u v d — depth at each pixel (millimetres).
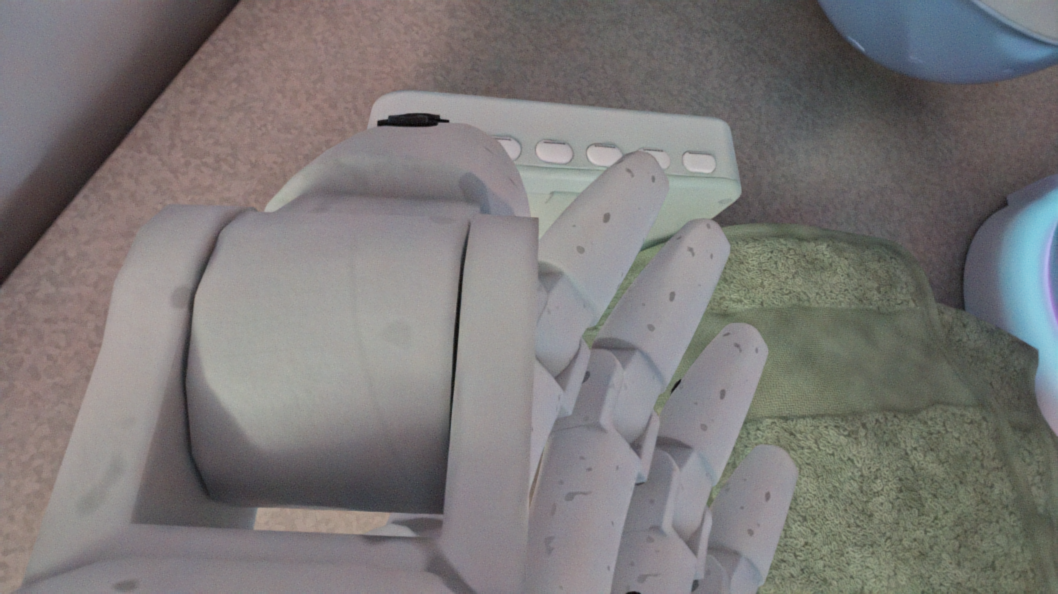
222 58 258
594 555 98
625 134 220
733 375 135
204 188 244
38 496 206
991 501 225
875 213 329
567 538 98
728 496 139
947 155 354
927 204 341
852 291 252
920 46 296
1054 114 387
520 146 208
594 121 218
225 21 262
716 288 241
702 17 331
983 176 357
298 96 263
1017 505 228
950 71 304
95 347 221
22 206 237
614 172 121
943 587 210
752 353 140
